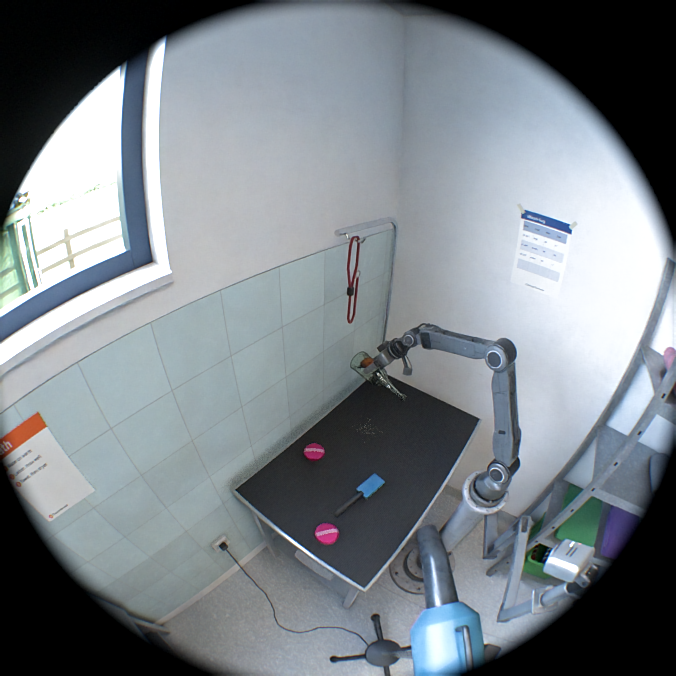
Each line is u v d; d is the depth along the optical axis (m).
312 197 0.881
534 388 1.210
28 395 0.399
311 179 0.845
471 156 0.969
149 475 0.748
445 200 1.131
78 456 0.536
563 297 0.978
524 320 1.132
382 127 0.980
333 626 1.136
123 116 0.425
